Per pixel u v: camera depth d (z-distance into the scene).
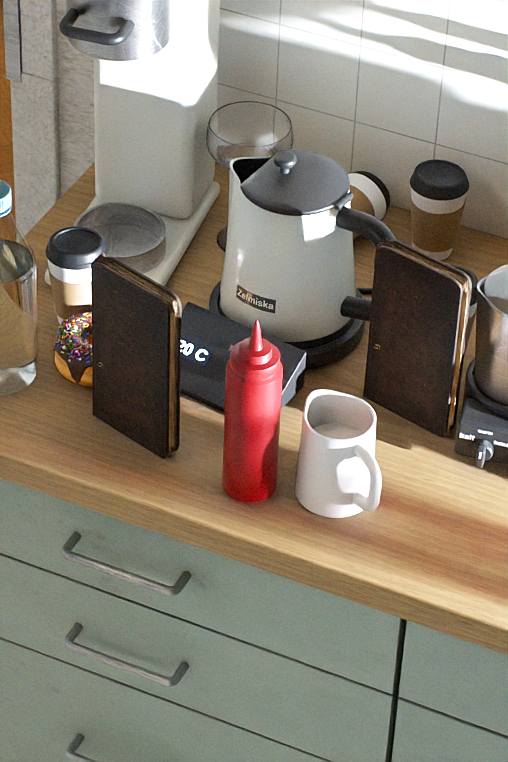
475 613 2.154
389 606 2.190
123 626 2.419
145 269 2.513
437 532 2.239
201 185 2.596
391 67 2.560
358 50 2.566
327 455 2.200
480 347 2.302
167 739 2.497
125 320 2.238
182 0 2.409
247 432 2.200
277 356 2.173
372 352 2.353
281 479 2.292
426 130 2.588
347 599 2.248
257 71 2.643
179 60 2.456
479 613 2.155
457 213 2.543
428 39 2.518
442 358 2.290
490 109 2.535
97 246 2.405
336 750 2.385
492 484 2.297
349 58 2.577
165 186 2.564
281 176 2.363
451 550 2.220
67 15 2.299
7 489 2.373
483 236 2.630
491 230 2.629
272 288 2.378
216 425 2.353
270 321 2.399
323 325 2.410
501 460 2.310
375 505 2.200
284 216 2.330
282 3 2.574
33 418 2.351
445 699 2.269
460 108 2.552
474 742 2.287
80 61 2.759
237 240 2.385
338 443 2.189
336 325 2.424
